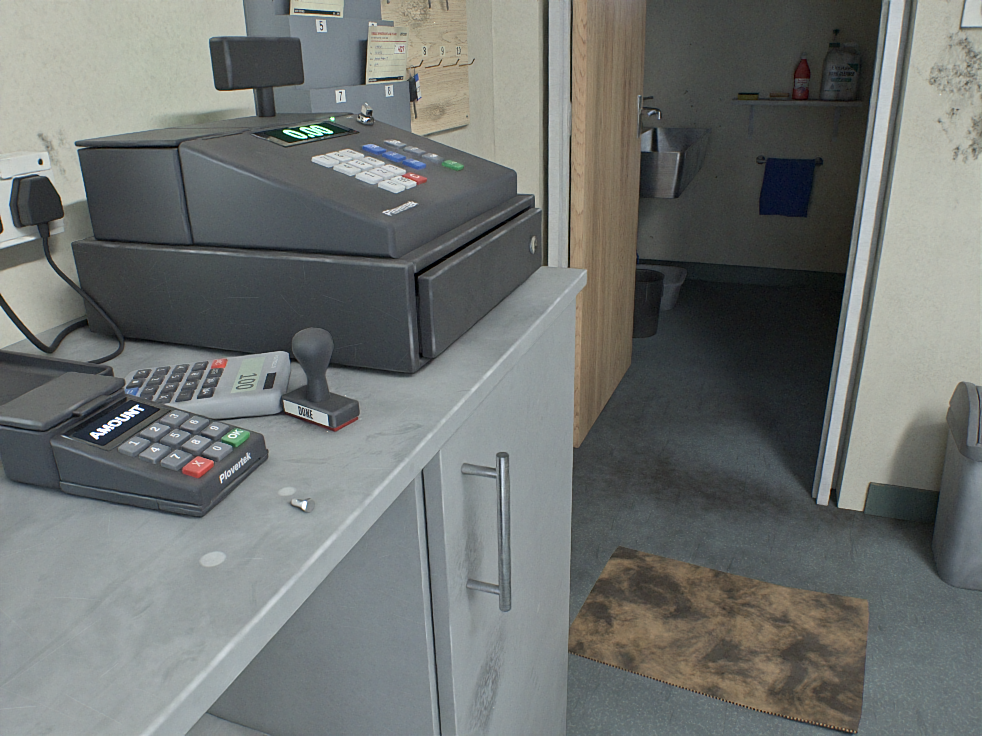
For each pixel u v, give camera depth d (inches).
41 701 13.22
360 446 22.10
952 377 75.27
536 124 81.11
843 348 78.19
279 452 21.87
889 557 75.80
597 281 97.14
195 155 26.88
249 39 34.52
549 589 41.85
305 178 27.02
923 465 79.48
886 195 74.05
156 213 28.48
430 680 28.43
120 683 13.64
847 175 152.61
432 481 25.39
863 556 76.15
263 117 36.78
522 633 37.41
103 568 16.88
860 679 59.73
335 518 18.64
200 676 13.85
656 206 168.76
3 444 19.77
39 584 16.35
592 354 99.43
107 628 15.03
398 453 21.66
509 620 34.90
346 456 21.56
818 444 98.39
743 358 126.71
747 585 72.41
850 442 81.45
